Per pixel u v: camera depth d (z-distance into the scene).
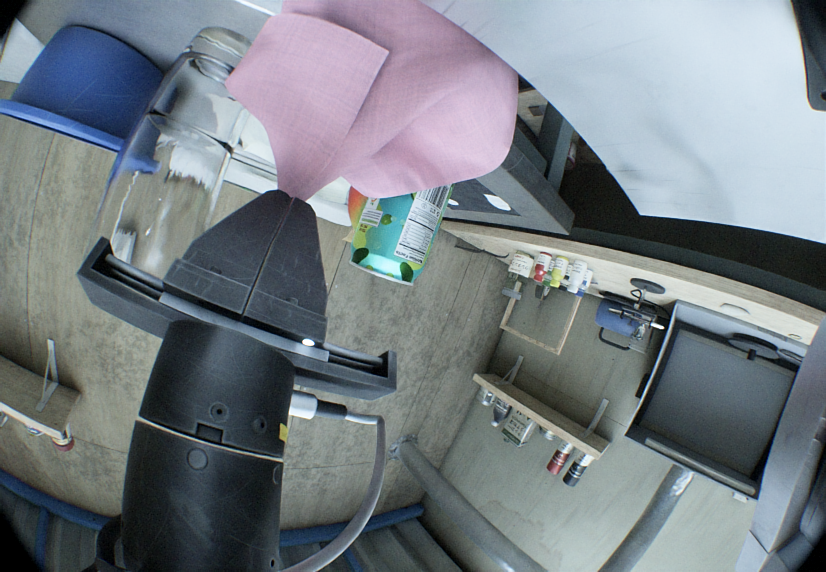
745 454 0.331
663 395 0.630
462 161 0.201
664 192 0.162
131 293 0.068
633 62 0.081
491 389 1.110
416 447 1.109
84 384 0.372
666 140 0.114
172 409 0.055
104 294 0.063
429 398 1.145
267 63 0.100
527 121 1.024
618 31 0.070
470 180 0.259
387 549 1.039
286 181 0.147
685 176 0.130
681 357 0.619
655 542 0.473
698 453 0.468
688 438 0.513
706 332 0.559
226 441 0.059
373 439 1.021
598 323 0.828
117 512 0.390
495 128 0.179
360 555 0.926
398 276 0.219
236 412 0.066
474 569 0.949
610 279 0.628
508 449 1.114
